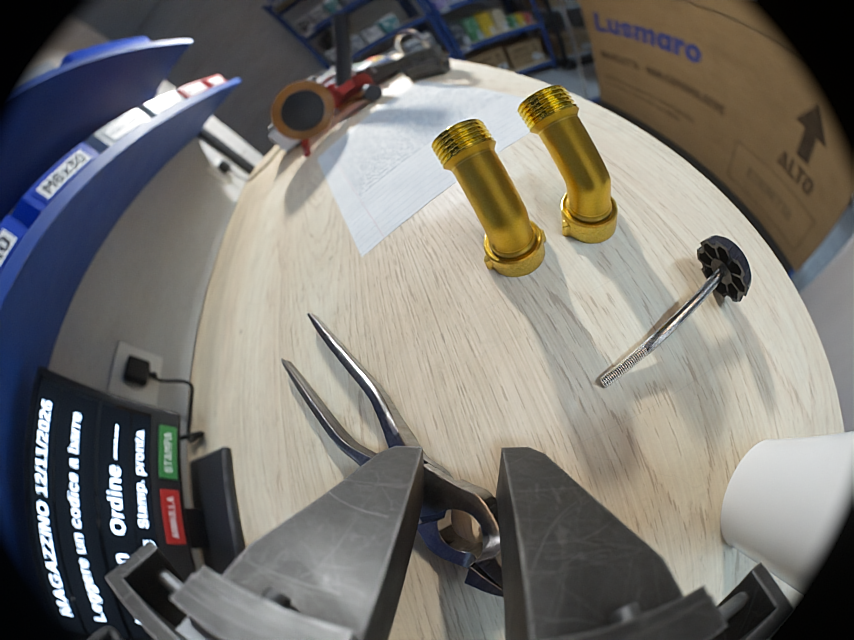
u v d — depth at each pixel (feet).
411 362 0.470
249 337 0.827
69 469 0.221
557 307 0.375
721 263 0.196
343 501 0.209
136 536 0.321
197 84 0.926
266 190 1.492
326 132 1.344
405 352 0.484
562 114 0.252
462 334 0.440
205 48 2.896
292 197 1.109
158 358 0.953
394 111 0.955
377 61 1.277
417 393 0.443
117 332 0.776
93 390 0.415
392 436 0.366
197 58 3.022
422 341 0.474
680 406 0.234
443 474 0.318
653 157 0.341
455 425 0.392
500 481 0.273
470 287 0.463
